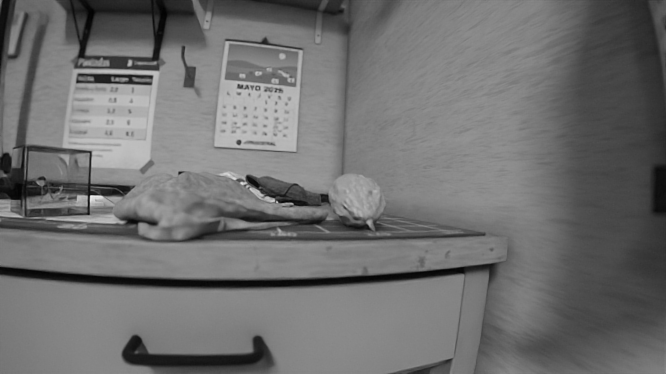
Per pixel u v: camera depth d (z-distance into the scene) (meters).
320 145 0.981
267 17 0.915
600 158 0.235
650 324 0.174
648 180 0.190
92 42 0.735
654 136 0.184
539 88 0.304
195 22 0.841
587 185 0.249
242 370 0.243
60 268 0.184
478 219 0.402
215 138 0.870
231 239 0.248
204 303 0.233
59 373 0.187
